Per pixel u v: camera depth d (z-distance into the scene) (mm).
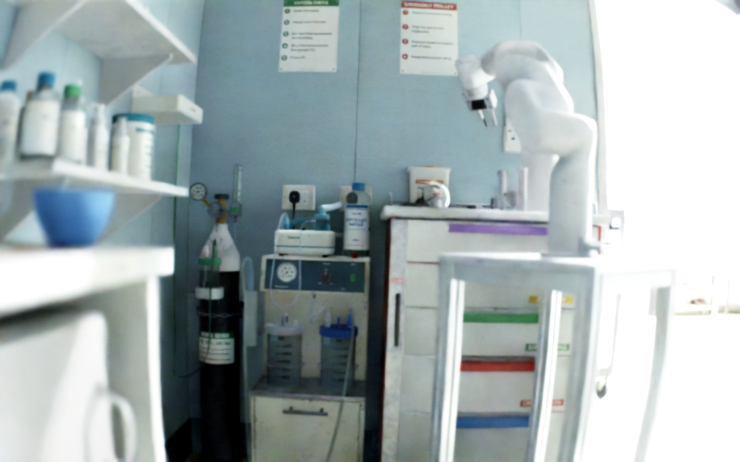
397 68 1973
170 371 1839
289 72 1987
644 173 6008
